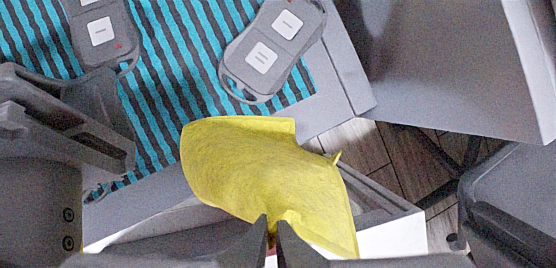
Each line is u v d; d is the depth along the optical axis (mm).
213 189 200
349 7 391
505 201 487
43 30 272
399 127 885
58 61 277
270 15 281
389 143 934
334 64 318
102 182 202
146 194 305
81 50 260
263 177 164
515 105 205
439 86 290
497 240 378
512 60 190
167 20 288
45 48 274
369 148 927
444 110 300
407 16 285
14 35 268
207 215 731
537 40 183
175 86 297
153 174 304
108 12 260
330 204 170
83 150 159
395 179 951
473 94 246
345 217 172
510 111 213
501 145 505
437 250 1008
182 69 296
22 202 128
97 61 264
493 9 186
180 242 653
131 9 282
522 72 187
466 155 873
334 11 311
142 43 286
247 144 240
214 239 638
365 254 396
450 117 295
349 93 323
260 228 117
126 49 266
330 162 217
